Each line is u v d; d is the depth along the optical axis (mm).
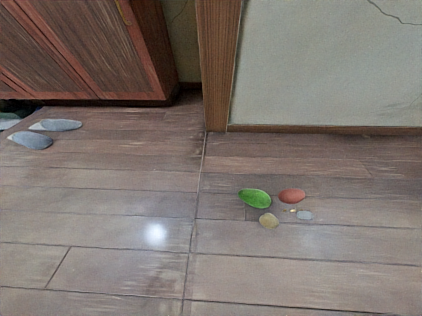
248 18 337
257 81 476
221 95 519
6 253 381
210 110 586
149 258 368
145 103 886
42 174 556
